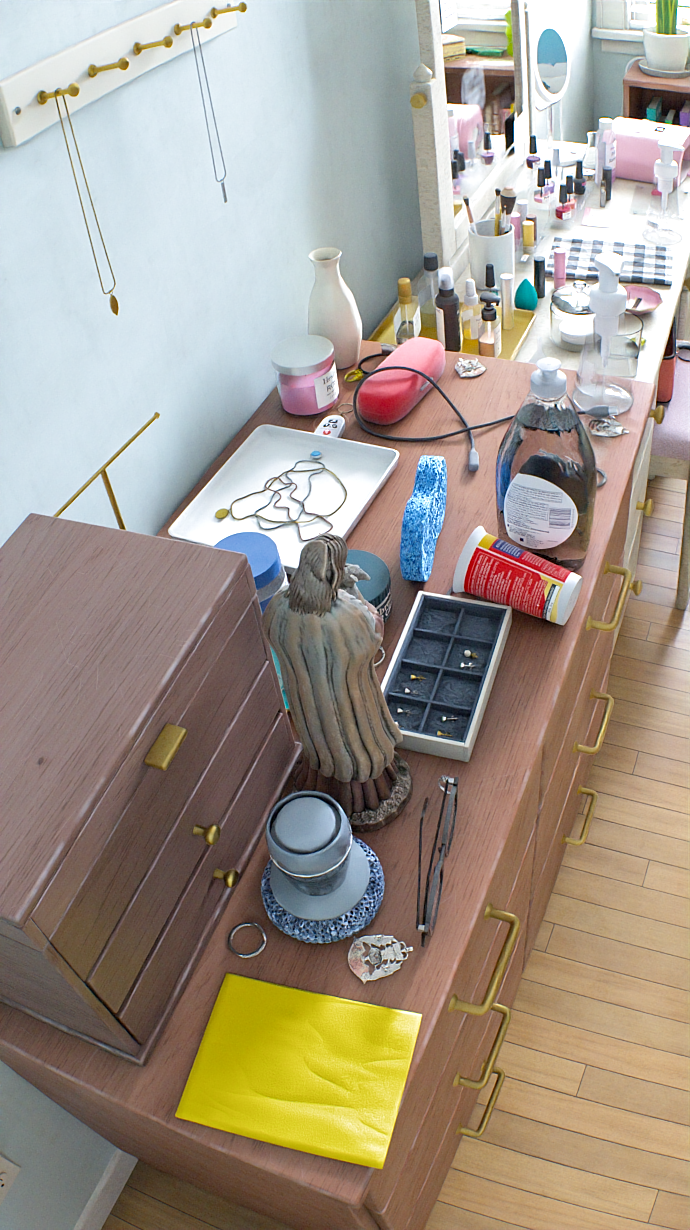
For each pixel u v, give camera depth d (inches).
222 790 27.75
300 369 44.98
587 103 110.24
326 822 26.19
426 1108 32.95
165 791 24.61
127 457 39.89
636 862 64.89
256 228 45.16
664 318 58.40
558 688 34.00
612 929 61.60
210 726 26.41
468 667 34.74
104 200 34.21
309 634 25.53
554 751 41.95
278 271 48.26
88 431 37.00
